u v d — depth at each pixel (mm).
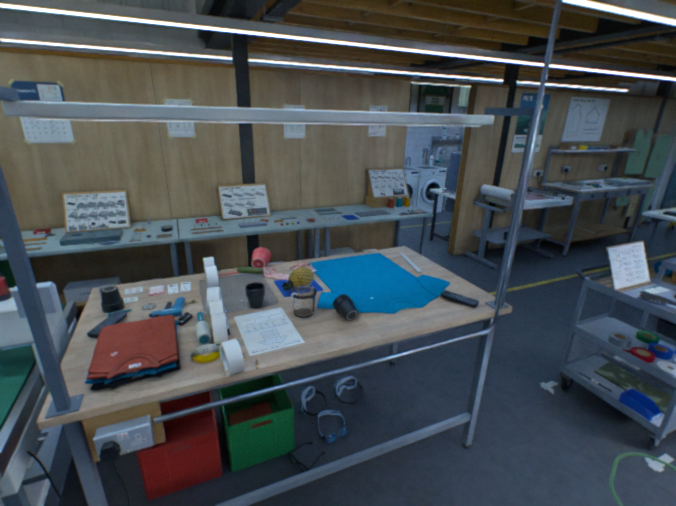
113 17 2207
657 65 5599
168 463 1689
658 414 2029
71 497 1721
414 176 6535
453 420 1905
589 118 5036
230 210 3349
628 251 2169
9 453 1079
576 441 2092
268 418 1834
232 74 3116
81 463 1144
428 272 2054
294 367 1365
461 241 4844
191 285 1829
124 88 2849
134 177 3078
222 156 3302
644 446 2070
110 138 2920
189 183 3266
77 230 2885
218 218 3369
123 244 2664
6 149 2688
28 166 2771
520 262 4706
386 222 4260
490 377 2593
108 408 1079
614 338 2155
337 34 2730
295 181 3654
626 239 5745
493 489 1808
